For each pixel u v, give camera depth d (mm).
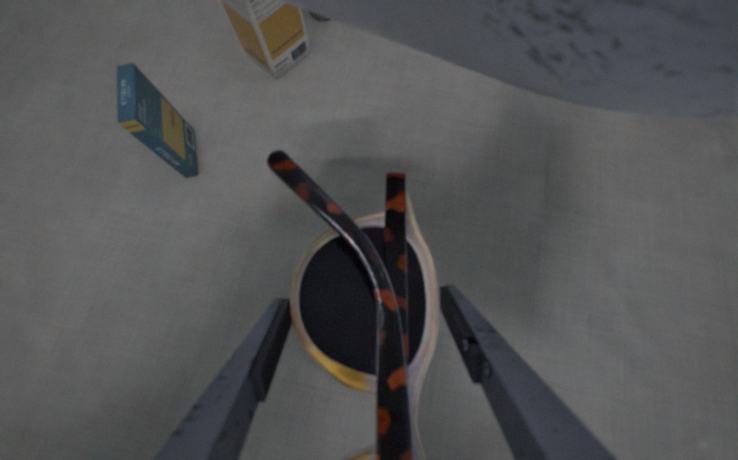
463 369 320
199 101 410
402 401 74
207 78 420
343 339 100
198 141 394
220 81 418
